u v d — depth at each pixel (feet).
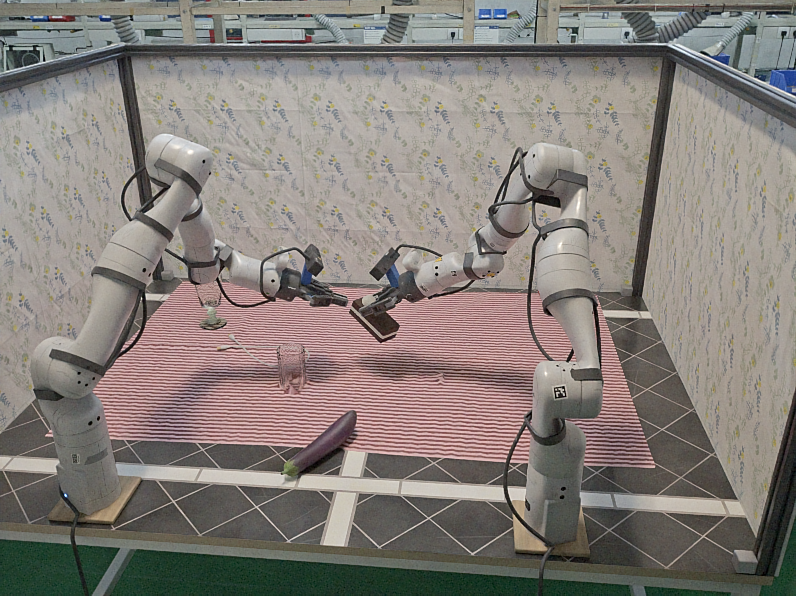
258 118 6.965
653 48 6.241
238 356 6.224
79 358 4.033
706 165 5.369
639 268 7.090
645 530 4.299
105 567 7.851
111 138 6.731
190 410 5.490
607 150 6.741
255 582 7.638
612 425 5.253
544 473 3.988
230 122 7.010
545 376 3.787
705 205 5.360
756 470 4.261
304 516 4.440
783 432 3.920
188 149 4.377
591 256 7.192
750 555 3.993
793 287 3.861
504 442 5.085
